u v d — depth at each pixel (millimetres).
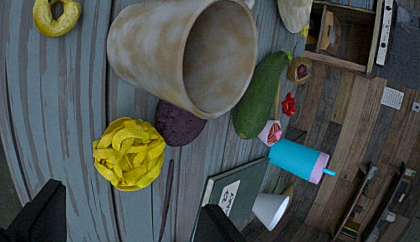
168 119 229
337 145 1954
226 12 159
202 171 343
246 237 1968
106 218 219
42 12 110
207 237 85
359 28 1673
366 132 1768
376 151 1722
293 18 419
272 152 543
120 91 195
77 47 150
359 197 1733
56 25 122
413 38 1372
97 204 205
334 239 1839
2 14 94
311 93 2052
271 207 545
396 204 1607
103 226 218
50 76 139
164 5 133
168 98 141
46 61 133
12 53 110
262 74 334
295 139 1857
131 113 212
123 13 158
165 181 282
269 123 444
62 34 129
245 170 424
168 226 317
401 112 1544
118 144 175
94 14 151
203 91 186
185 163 303
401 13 1149
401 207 1570
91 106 175
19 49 113
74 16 129
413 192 1494
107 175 176
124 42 146
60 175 165
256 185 506
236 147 406
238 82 179
